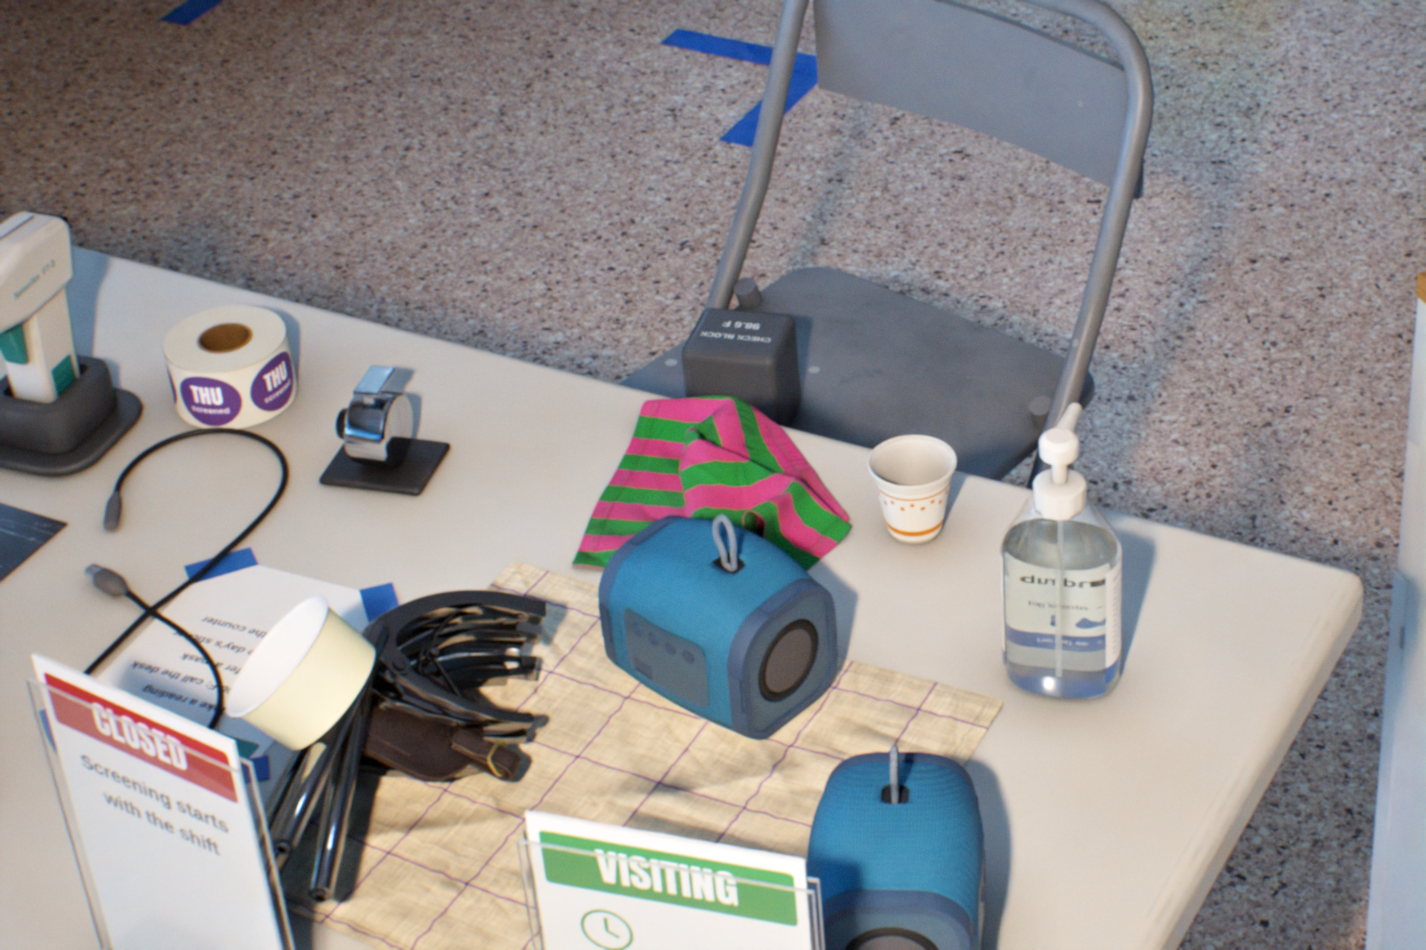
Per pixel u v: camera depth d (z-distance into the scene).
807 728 1.745
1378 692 2.885
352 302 3.555
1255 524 3.120
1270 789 2.773
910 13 2.565
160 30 4.183
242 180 3.813
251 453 2.007
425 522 1.933
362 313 3.533
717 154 3.828
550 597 1.860
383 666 1.660
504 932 1.612
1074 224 3.649
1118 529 1.901
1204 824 1.668
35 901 1.647
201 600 1.871
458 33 4.143
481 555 1.901
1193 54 4.014
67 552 1.919
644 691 1.780
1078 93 2.478
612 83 4.002
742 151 3.832
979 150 3.813
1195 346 3.410
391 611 1.685
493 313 3.523
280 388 2.038
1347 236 3.603
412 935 1.613
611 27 4.142
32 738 1.764
